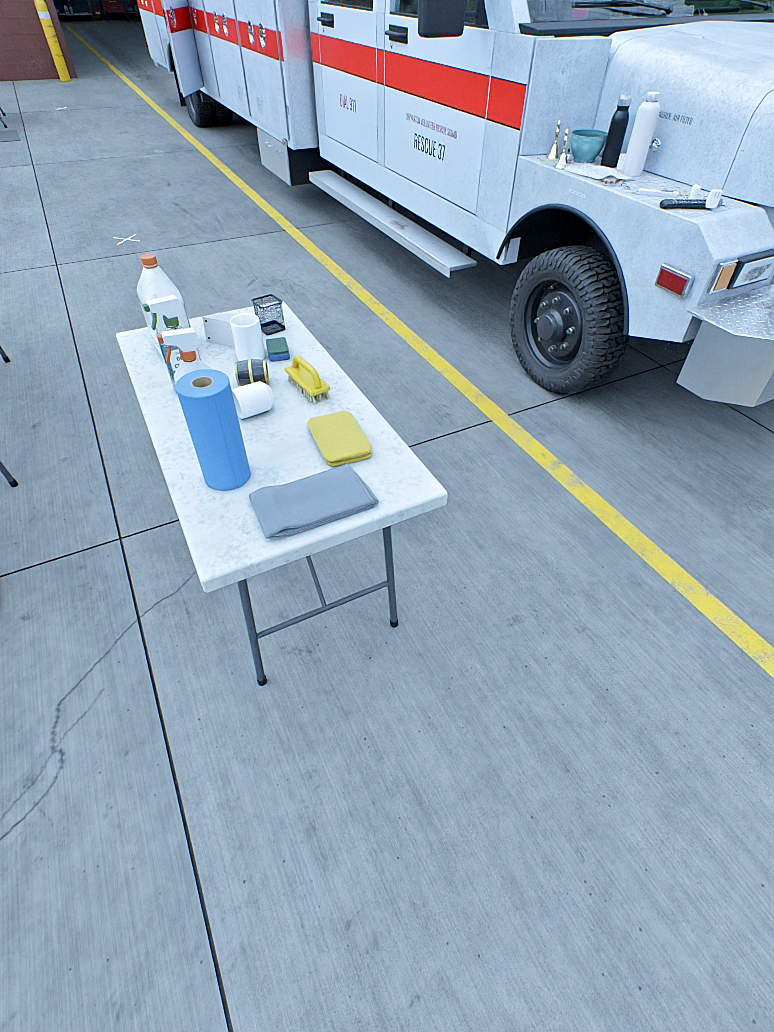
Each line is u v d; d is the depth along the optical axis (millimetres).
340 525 1246
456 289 3929
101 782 1552
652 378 3107
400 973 1268
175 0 5537
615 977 1268
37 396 2908
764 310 2008
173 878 1393
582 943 1310
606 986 1257
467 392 2985
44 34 9795
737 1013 1229
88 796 1526
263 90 4659
